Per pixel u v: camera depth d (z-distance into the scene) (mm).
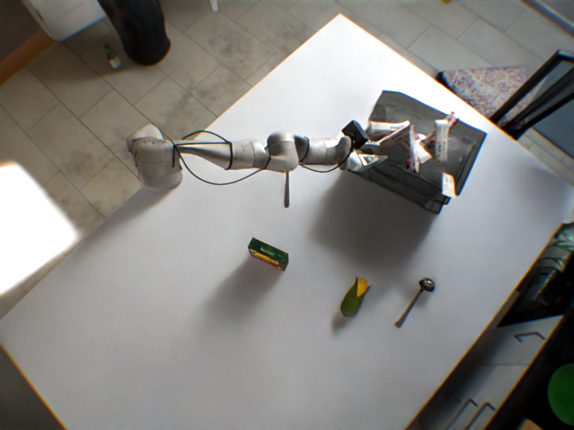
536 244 1511
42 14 2554
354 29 1823
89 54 2774
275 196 1582
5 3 2957
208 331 1432
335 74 1749
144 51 2615
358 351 1405
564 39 2778
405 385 1368
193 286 1480
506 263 1491
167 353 1410
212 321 1442
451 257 1501
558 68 2691
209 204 1575
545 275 1775
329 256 1508
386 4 2872
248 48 2762
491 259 1496
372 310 1447
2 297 2263
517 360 1454
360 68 1757
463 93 2099
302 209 1565
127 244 1531
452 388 1799
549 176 1595
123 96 2660
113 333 1431
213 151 984
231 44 2774
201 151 973
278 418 1342
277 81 1741
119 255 1518
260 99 1715
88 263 1510
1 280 2293
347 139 1124
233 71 2705
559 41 2772
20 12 2920
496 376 1507
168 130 2576
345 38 1808
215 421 1341
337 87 1729
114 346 1417
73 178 2485
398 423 1332
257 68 2710
